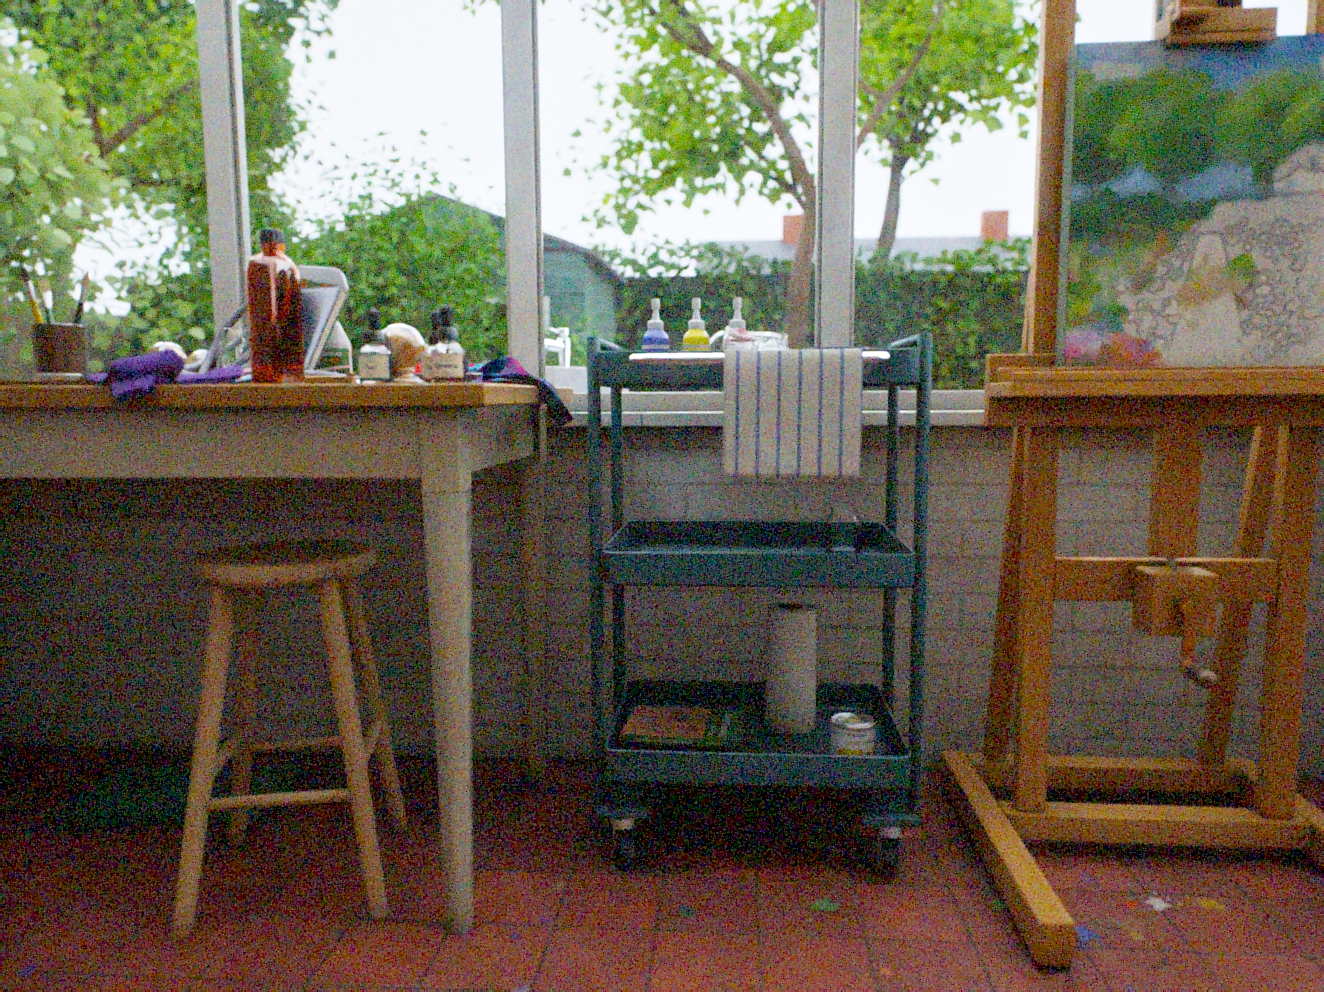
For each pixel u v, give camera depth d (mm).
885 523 1702
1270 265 1367
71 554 2010
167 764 1961
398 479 1936
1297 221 1358
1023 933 1296
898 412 1674
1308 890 1442
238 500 1968
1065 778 1747
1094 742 1881
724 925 1352
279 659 1998
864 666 1901
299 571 1332
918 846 1586
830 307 1851
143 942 1320
